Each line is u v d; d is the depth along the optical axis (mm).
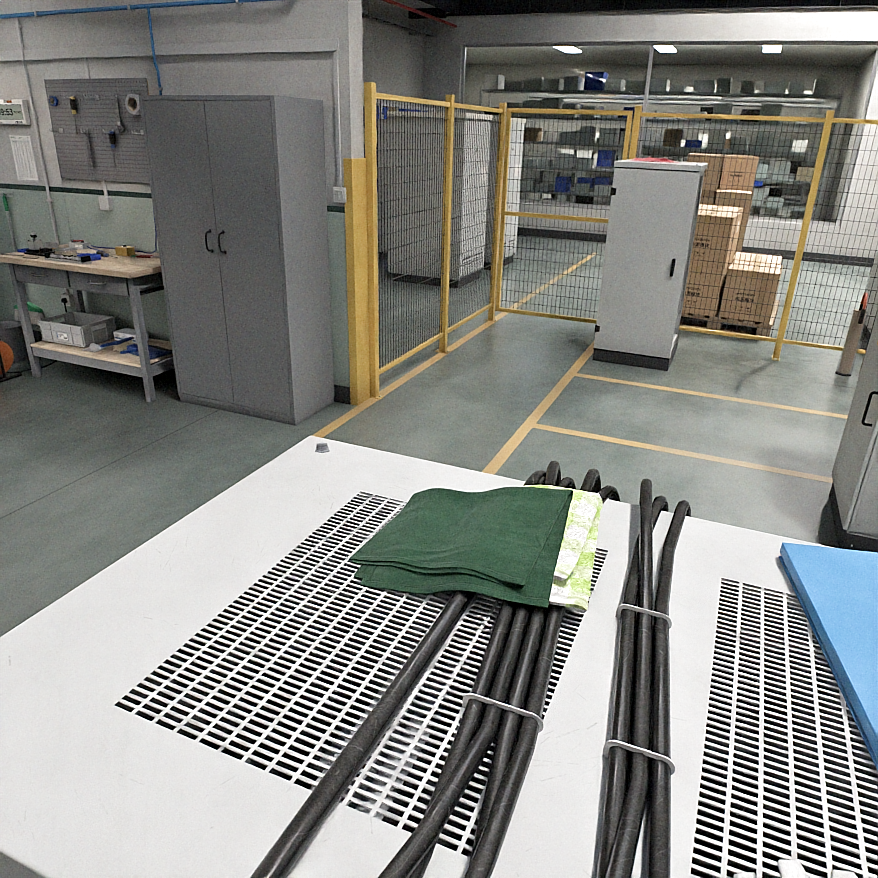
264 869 377
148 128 3756
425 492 789
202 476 3504
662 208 4895
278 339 3937
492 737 477
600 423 4305
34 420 4095
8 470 3499
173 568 666
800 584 647
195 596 628
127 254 4480
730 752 483
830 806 444
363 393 4500
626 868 377
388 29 10549
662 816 420
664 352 5265
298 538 722
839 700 531
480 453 3852
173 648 564
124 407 4323
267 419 4205
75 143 4561
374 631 592
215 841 411
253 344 4022
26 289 5314
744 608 634
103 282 4175
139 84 4195
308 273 3956
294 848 392
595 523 702
